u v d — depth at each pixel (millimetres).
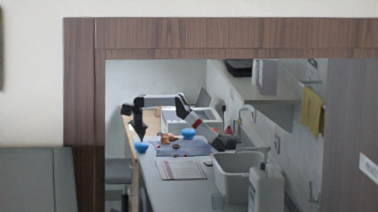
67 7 2434
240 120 6185
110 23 2444
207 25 2476
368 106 3456
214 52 2502
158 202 5157
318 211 4270
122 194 7226
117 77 7707
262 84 4952
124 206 7241
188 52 2493
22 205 2068
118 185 7903
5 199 2100
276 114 5053
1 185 2185
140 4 2455
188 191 5332
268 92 4962
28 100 2473
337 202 3783
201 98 7264
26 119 2483
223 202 5179
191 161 5810
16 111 2475
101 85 2484
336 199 3793
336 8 2521
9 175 2252
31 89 2467
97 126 2506
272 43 2508
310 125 4263
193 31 2475
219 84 7211
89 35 2444
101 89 2486
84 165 2516
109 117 7770
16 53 2443
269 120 5612
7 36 2430
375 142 3402
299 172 4957
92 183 2529
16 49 2440
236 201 5156
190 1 2469
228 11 2487
